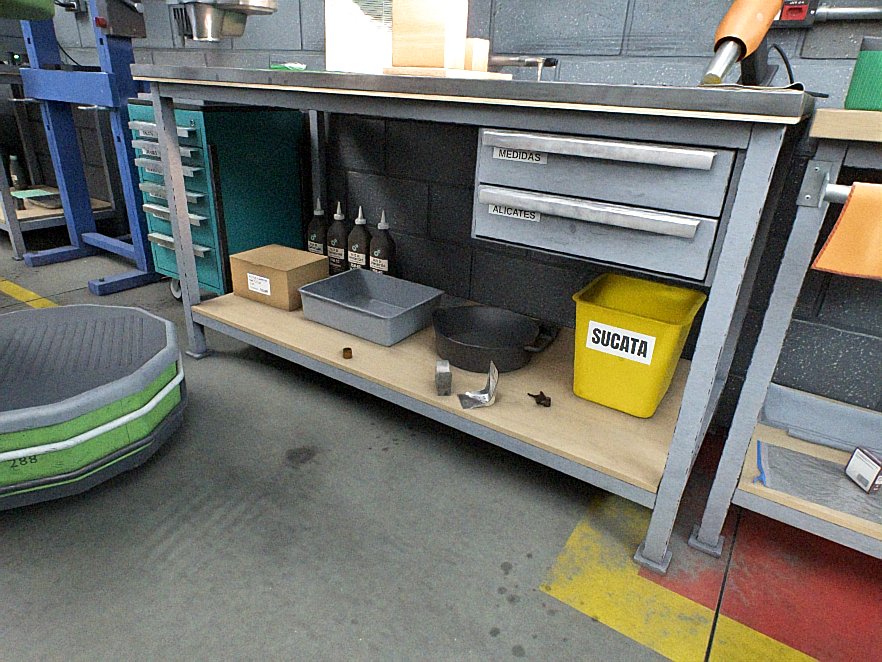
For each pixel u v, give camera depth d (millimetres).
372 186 2078
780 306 960
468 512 1253
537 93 919
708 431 1596
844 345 1399
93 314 1518
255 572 1074
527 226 1055
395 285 1845
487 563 1121
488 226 1102
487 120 1027
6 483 1118
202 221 1966
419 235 2033
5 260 2702
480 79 967
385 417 1593
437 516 1237
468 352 1438
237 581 1052
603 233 979
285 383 1743
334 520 1210
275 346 1611
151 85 1546
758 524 1262
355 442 1476
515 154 1022
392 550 1140
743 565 1148
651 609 1039
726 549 1187
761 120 763
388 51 1566
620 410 1319
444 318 1647
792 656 964
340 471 1363
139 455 1292
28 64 2679
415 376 1433
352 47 1565
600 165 945
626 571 1119
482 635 973
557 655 945
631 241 956
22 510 1194
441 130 1842
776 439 1244
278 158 2080
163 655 912
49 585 1025
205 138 1814
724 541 1208
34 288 2382
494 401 1337
